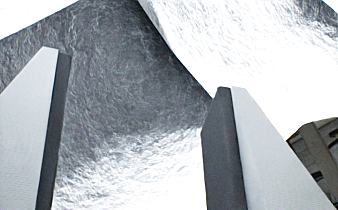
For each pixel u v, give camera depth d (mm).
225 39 234
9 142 82
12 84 93
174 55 264
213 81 248
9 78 273
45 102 91
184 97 261
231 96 107
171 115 260
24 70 97
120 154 265
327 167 4096
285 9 207
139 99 260
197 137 264
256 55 230
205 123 111
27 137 84
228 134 100
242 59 234
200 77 253
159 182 271
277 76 229
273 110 246
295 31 209
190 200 291
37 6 61
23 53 270
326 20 201
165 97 260
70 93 265
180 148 265
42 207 82
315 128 4131
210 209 99
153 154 264
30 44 268
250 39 227
